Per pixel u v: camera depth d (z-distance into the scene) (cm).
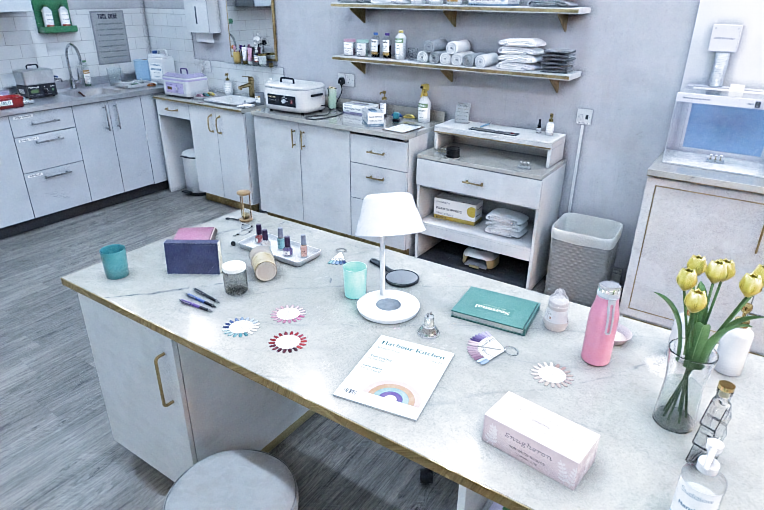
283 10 423.1
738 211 253.0
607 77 312.8
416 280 184.5
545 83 333.0
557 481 110.2
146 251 206.1
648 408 130.0
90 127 436.5
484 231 352.7
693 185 259.8
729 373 140.7
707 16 275.7
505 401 121.3
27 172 406.3
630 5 294.5
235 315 165.9
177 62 509.6
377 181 367.5
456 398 132.8
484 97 357.4
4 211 399.9
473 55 331.3
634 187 324.9
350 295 174.7
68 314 314.9
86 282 183.9
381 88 398.2
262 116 403.3
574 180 341.6
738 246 257.9
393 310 165.9
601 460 115.4
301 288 181.3
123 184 471.5
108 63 495.3
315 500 201.2
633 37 298.9
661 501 106.1
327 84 423.8
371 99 406.2
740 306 108.4
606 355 142.8
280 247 206.0
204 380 178.5
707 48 280.2
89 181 446.4
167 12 494.4
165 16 497.6
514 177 317.9
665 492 108.1
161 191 508.6
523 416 117.0
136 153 474.4
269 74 452.1
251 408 201.4
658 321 290.9
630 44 300.8
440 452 117.1
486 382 138.3
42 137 409.0
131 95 455.6
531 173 312.6
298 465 216.0
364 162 368.1
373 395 132.7
